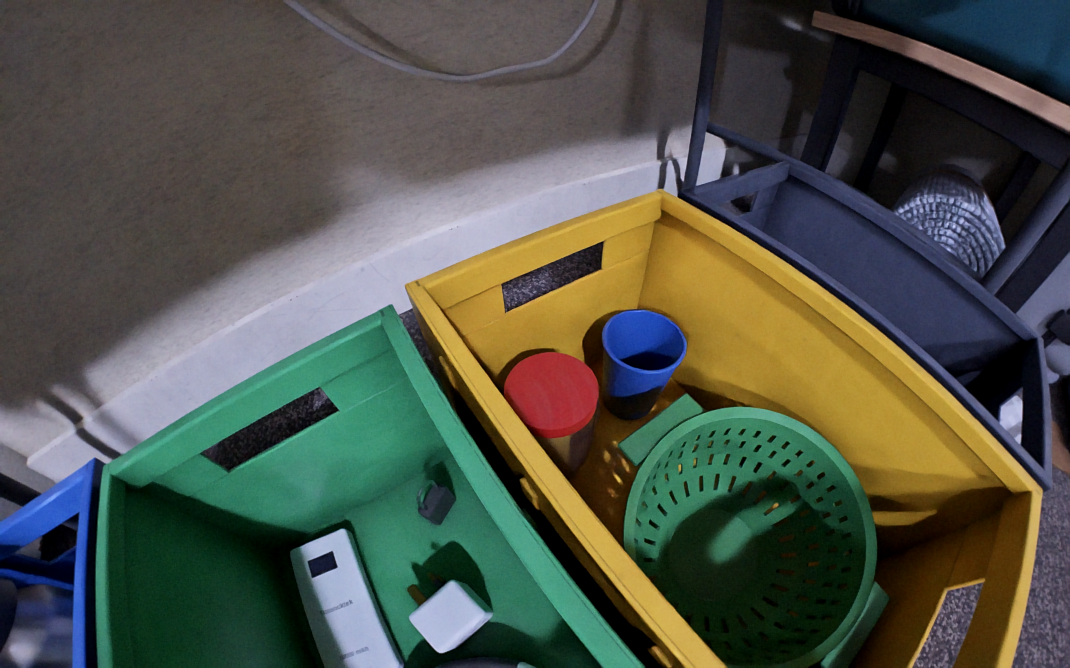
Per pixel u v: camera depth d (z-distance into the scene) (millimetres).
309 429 223
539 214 537
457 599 228
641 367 399
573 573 198
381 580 272
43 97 102
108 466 125
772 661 156
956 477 155
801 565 238
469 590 252
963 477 150
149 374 306
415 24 279
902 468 196
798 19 544
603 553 120
